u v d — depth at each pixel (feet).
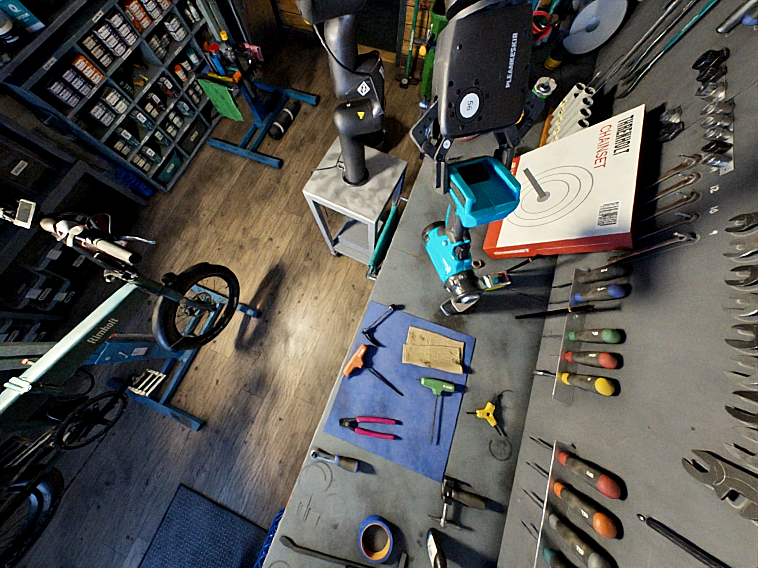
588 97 2.449
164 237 6.126
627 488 1.246
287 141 6.866
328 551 1.944
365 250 4.844
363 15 8.268
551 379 1.993
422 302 2.478
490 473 2.061
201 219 6.242
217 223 6.199
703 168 1.456
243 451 4.783
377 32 8.017
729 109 1.418
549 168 2.260
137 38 4.766
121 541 4.436
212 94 5.011
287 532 1.985
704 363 1.138
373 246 3.906
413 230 2.703
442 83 0.771
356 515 2.004
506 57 0.724
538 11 3.329
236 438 4.849
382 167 3.308
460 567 1.897
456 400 2.216
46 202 4.608
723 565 0.891
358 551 1.939
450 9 0.713
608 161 1.866
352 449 2.135
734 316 1.099
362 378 2.287
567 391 1.753
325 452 2.134
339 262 5.824
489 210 0.891
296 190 6.412
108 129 4.862
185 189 6.507
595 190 1.845
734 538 0.889
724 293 1.160
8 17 3.647
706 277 1.250
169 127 5.963
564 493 1.435
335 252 5.542
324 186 3.248
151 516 4.529
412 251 2.634
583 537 1.357
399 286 2.530
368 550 1.935
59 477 2.634
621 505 1.245
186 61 5.826
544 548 1.445
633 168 1.709
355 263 5.807
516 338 2.358
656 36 2.282
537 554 1.438
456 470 2.073
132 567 4.328
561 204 2.009
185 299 3.452
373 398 2.238
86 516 4.554
